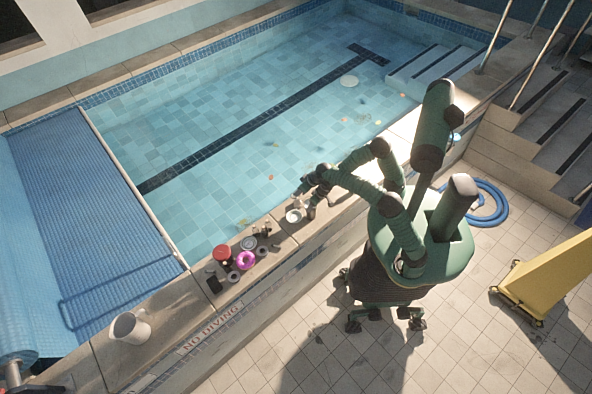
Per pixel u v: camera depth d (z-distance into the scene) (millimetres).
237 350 2157
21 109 2722
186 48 3194
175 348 1539
